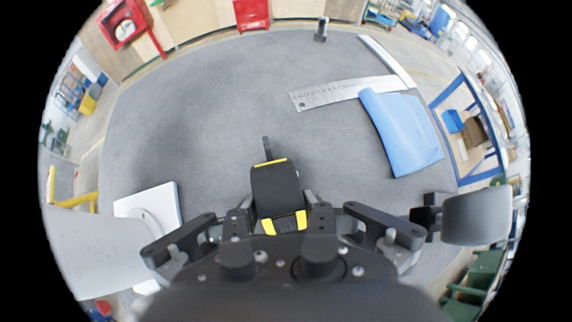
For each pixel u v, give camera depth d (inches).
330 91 8.91
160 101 9.11
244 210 4.21
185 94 9.14
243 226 2.69
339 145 8.06
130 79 57.87
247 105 8.71
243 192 7.40
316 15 60.69
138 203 6.62
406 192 7.37
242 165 7.75
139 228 5.14
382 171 7.70
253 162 7.80
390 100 8.90
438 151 8.04
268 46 10.44
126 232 4.09
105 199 6.93
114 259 2.62
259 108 8.64
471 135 31.15
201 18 47.62
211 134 8.22
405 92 9.48
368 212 3.11
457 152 35.05
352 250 2.04
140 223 5.55
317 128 8.31
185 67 10.08
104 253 2.24
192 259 2.64
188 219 6.98
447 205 1.97
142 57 50.55
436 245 6.31
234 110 8.63
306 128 8.30
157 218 6.46
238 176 7.61
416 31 77.59
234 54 10.21
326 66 9.75
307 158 7.86
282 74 9.42
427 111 9.10
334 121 8.45
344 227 3.63
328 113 8.59
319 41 10.62
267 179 4.84
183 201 7.22
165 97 9.19
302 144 8.06
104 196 6.99
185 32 51.75
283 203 4.57
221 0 41.12
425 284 5.54
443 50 87.32
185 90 9.25
